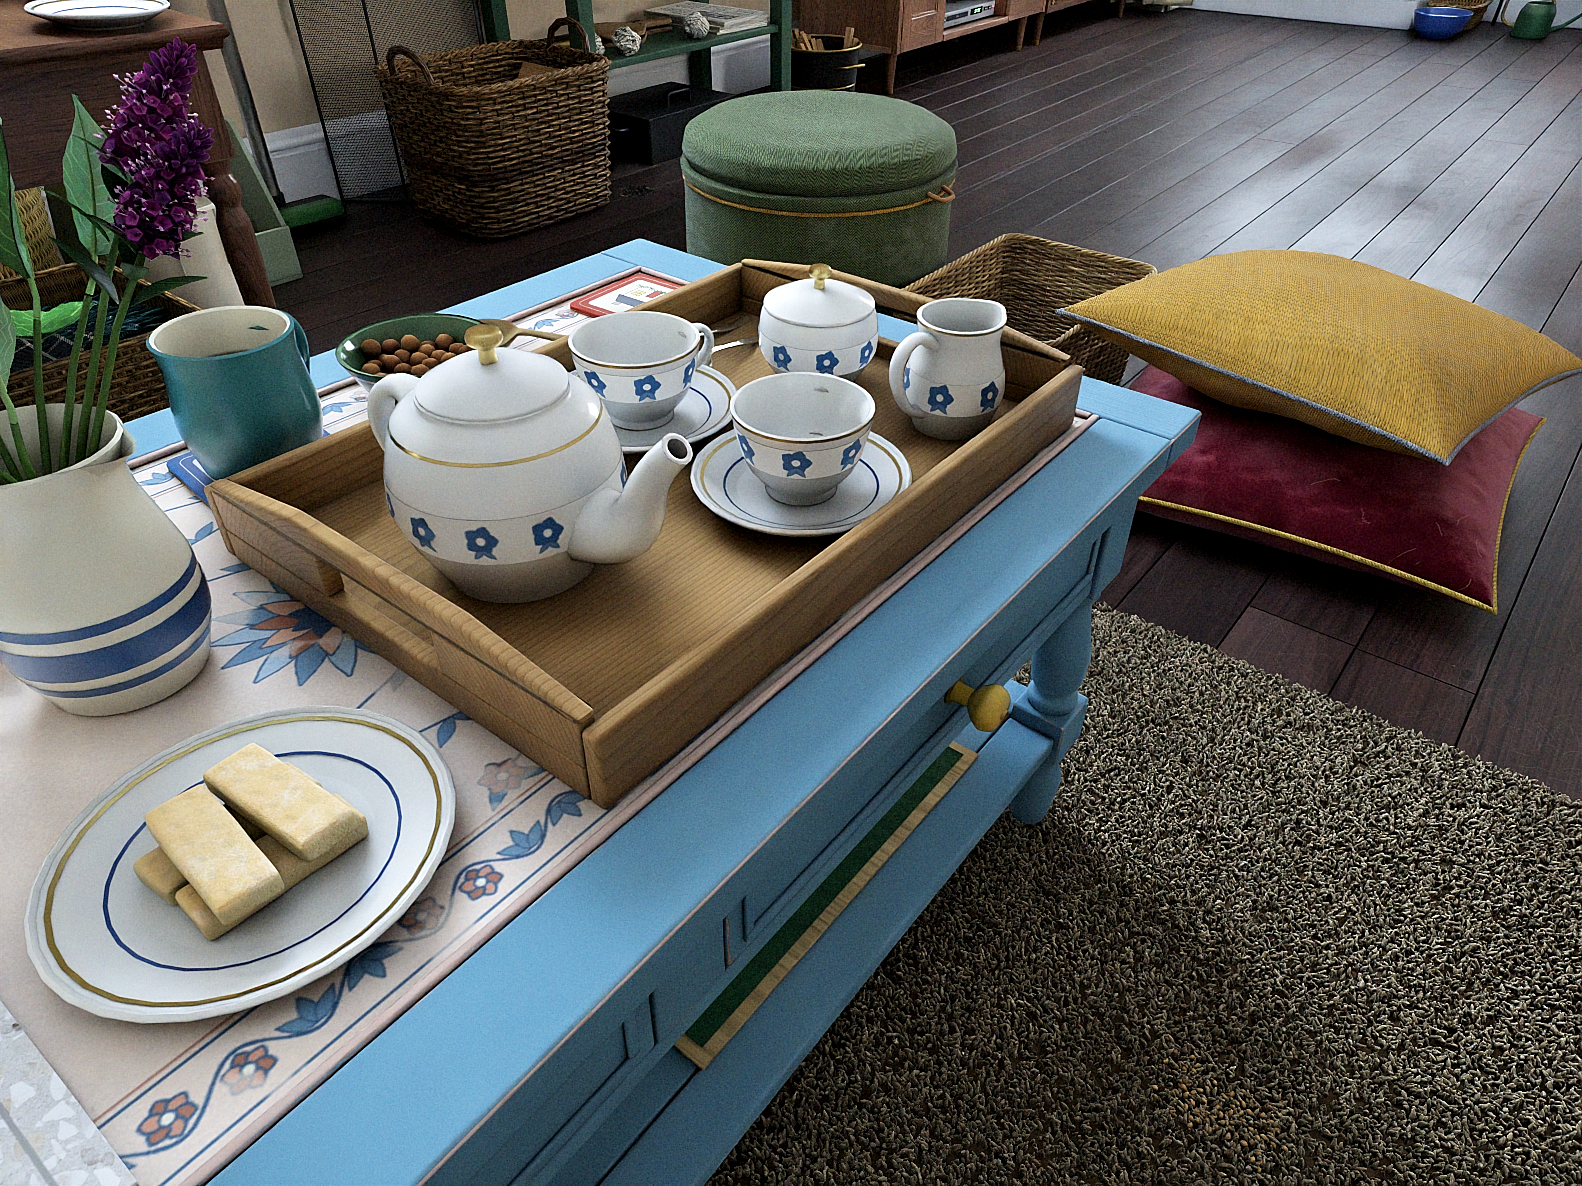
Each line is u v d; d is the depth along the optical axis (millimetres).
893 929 787
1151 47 4144
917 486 629
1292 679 1236
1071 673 911
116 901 440
